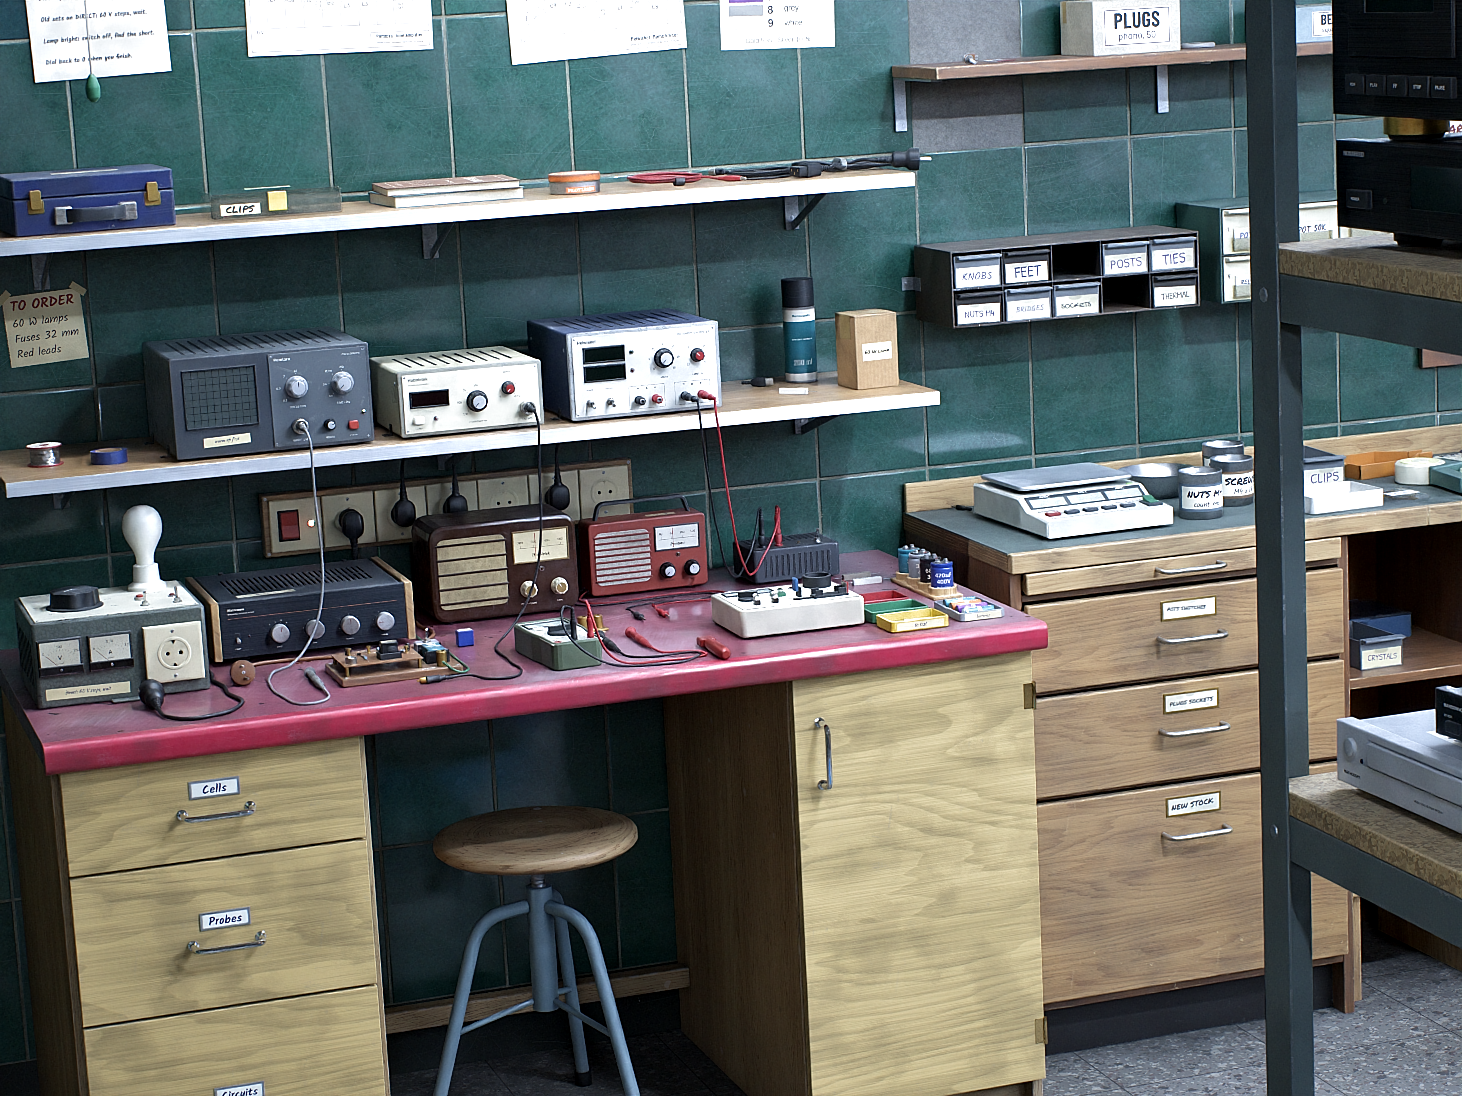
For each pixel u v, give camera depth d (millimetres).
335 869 4519
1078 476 5271
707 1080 5202
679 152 5211
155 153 4937
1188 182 5517
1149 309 5344
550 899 4943
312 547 5080
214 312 5006
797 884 4776
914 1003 4849
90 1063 4449
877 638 4735
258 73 4969
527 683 4558
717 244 5257
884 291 5366
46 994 4799
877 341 5110
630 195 4910
